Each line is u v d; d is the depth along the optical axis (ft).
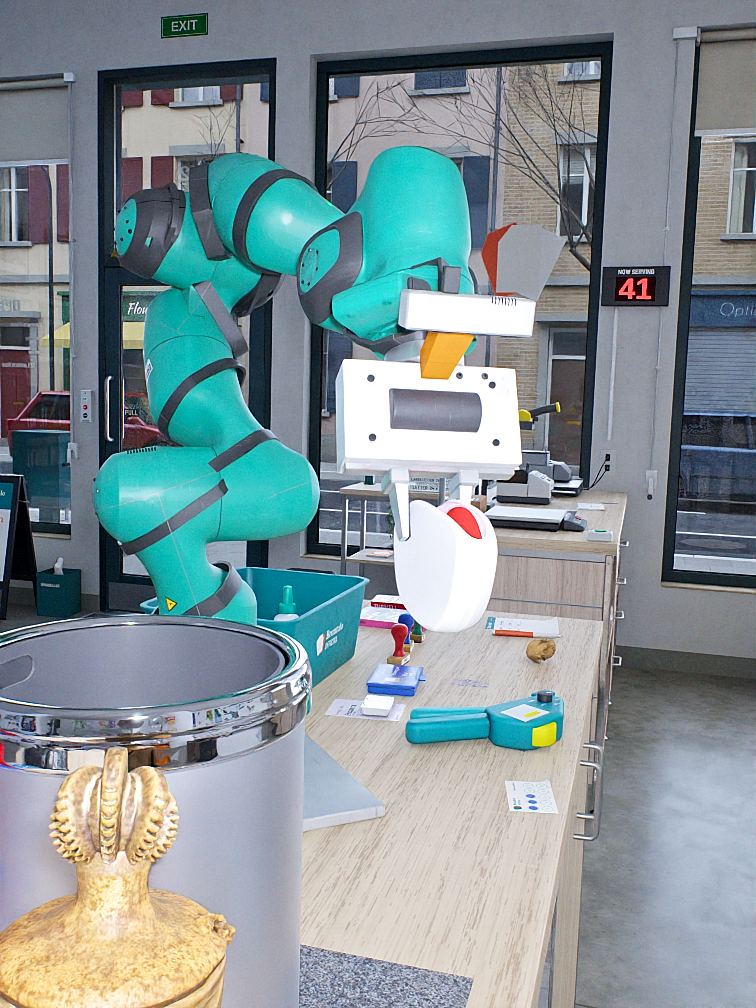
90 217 18.593
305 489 3.490
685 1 15.277
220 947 1.215
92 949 1.144
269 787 1.841
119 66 18.105
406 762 3.914
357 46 16.810
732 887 9.053
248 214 3.185
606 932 8.220
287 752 1.895
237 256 3.398
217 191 3.329
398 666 5.108
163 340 3.677
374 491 16.176
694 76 15.681
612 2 15.580
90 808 1.173
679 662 16.330
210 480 3.334
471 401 2.346
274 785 1.856
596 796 5.040
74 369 19.029
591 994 7.352
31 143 19.032
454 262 2.439
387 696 4.769
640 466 16.193
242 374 3.871
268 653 2.159
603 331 16.139
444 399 2.333
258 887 1.838
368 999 2.357
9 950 1.161
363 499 16.297
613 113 15.747
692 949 8.001
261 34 17.272
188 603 3.368
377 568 17.682
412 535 2.332
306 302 2.714
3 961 1.143
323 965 2.492
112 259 18.556
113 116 18.621
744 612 15.964
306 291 2.703
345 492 16.322
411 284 2.265
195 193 3.392
